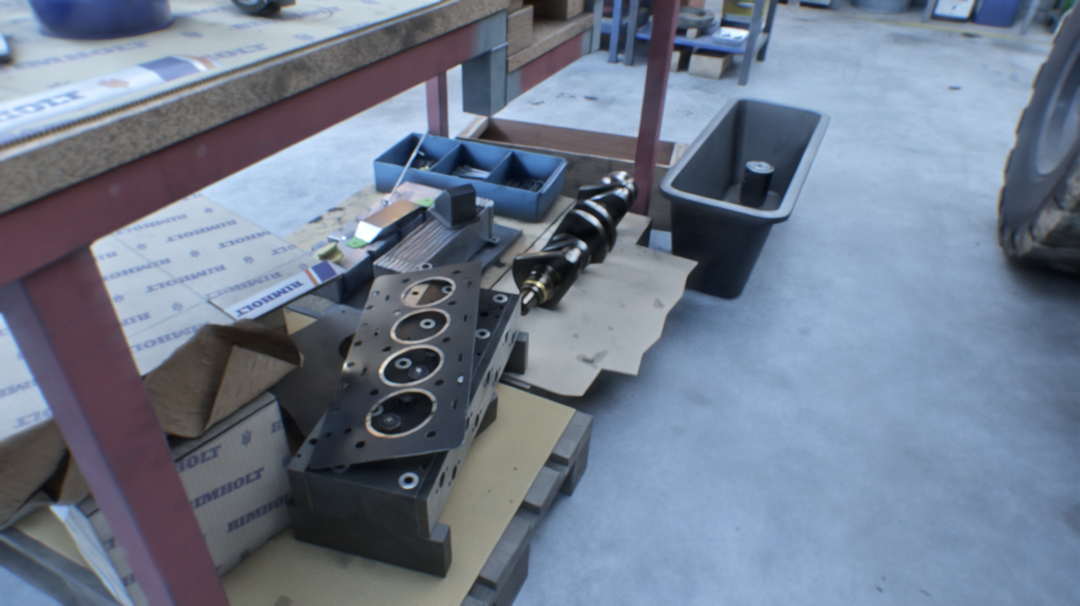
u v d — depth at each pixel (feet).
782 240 7.036
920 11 16.430
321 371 4.061
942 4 15.467
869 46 13.555
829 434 4.801
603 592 3.752
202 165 1.712
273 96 1.842
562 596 3.724
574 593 3.741
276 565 3.269
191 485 2.851
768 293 6.225
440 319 3.981
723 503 4.277
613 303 5.151
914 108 10.590
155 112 1.541
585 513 4.175
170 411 2.708
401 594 3.173
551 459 3.975
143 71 1.671
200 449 2.817
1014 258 6.919
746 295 6.185
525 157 6.685
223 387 2.895
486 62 2.900
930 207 7.793
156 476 1.887
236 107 1.741
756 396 5.093
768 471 4.504
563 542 4.002
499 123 7.644
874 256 6.843
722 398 5.060
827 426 4.865
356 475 3.026
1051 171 6.264
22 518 3.423
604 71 11.528
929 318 6.002
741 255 5.735
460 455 3.387
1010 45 14.061
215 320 3.281
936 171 8.636
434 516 3.101
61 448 2.429
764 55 12.307
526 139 7.666
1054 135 6.893
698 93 10.777
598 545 3.994
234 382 2.927
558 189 6.553
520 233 5.908
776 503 4.293
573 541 4.010
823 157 8.864
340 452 3.061
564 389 4.355
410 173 6.271
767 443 4.708
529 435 4.019
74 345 1.557
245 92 1.753
